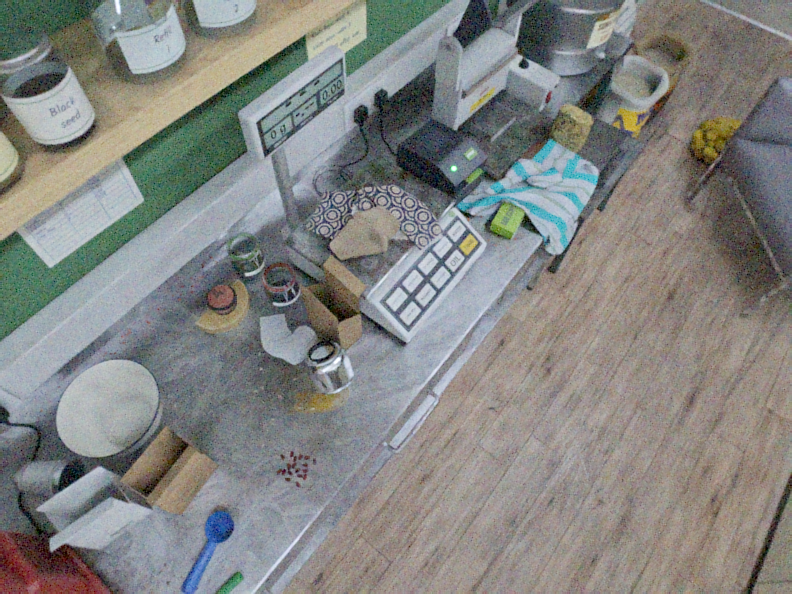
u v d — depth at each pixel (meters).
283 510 0.962
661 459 1.891
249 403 1.065
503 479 1.845
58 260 0.923
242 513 0.957
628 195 2.539
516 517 1.781
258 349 1.126
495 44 1.347
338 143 1.411
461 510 1.789
